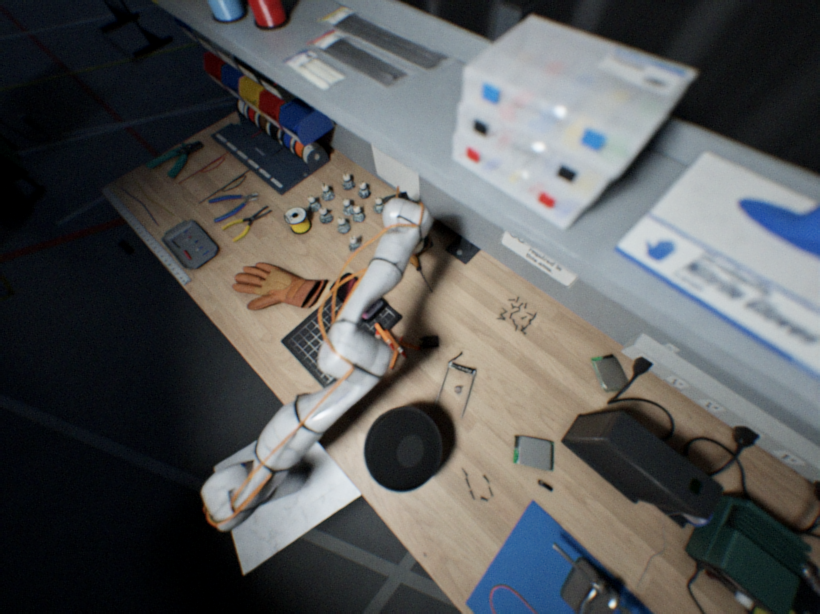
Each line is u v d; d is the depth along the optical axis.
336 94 0.511
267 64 0.555
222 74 1.036
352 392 0.509
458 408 0.770
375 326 0.854
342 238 1.005
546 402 0.770
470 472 0.710
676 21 0.475
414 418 0.633
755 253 0.284
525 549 0.646
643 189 0.405
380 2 0.570
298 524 0.823
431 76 0.524
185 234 1.026
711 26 0.427
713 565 0.573
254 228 1.033
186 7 0.650
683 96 0.484
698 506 0.506
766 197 0.311
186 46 3.137
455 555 0.647
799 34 0.408
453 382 0.798
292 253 0.986
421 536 0.663
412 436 0.624
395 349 0.840
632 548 0.644
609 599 0.551
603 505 0.676
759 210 0.305
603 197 0.401
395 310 0.887
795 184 0.361
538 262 0.768
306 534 1.381
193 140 1.230
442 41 0.538
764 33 0.404
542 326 0.855
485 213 0.423
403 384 0.800
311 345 0.850
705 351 0.332
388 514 0.681
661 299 0.338
